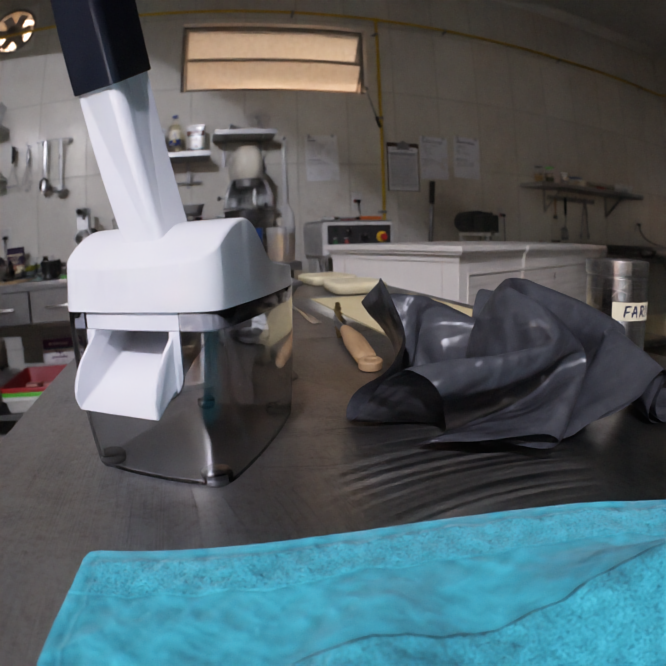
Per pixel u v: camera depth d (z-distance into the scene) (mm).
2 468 241
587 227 3668
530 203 3527
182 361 222
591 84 3526
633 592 115
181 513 212
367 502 223
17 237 2620
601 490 211
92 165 2682
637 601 112
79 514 203
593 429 286
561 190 3509
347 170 3118
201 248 217
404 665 107
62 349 2652
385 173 3188
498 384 247
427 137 3220
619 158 3722
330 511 216
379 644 116
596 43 3482
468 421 294
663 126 3844
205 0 2650
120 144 201
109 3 163
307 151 3028
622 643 103
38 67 2437
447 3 3074
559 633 115
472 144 3317
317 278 1193
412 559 169
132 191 215
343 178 3121
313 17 2860
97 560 164
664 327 3573
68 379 434
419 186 3263
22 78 2419
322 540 185
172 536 193
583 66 3427
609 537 165
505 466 250
